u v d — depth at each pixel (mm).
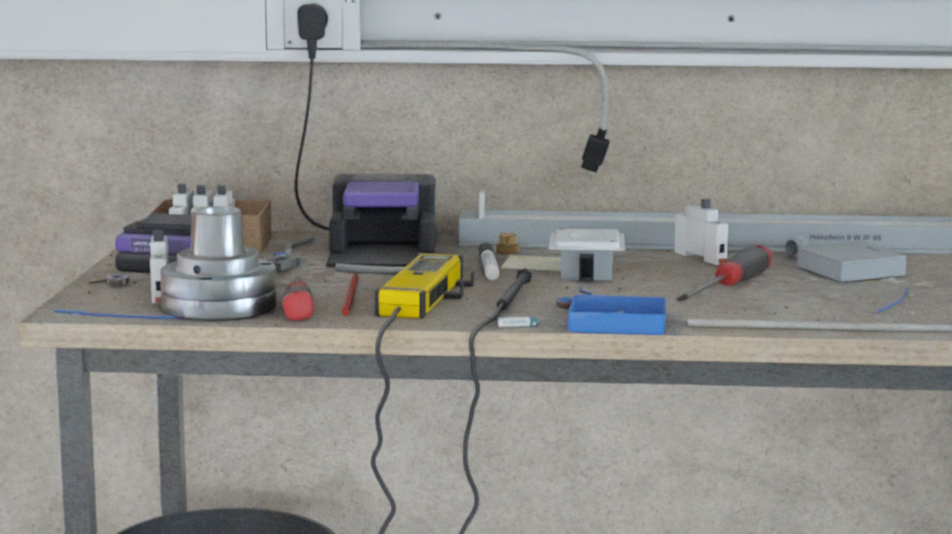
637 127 2363
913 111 2334
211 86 2388
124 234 2141
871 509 2454
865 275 2111
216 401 2483
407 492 2493
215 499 2514
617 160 2374
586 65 2350
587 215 2350
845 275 2099
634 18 2328
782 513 2464
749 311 1969
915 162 2349
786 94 2341
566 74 2354
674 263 2209
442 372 1921
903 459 2436
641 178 2377
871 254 2135
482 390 2454
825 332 1880
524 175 2386
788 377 1897
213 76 2385
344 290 2061
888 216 2325
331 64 2372
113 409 2496
